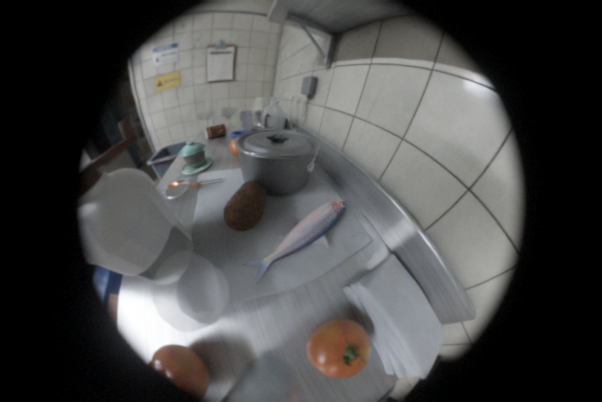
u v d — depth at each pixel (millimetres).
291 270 182
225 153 412
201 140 496
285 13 108
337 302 152
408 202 202
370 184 263
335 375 51
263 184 252
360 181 290
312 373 71
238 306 126
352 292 144
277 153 220
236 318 113
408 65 104
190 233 182
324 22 135
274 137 256
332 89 307
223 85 656
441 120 105
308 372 72
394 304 100
